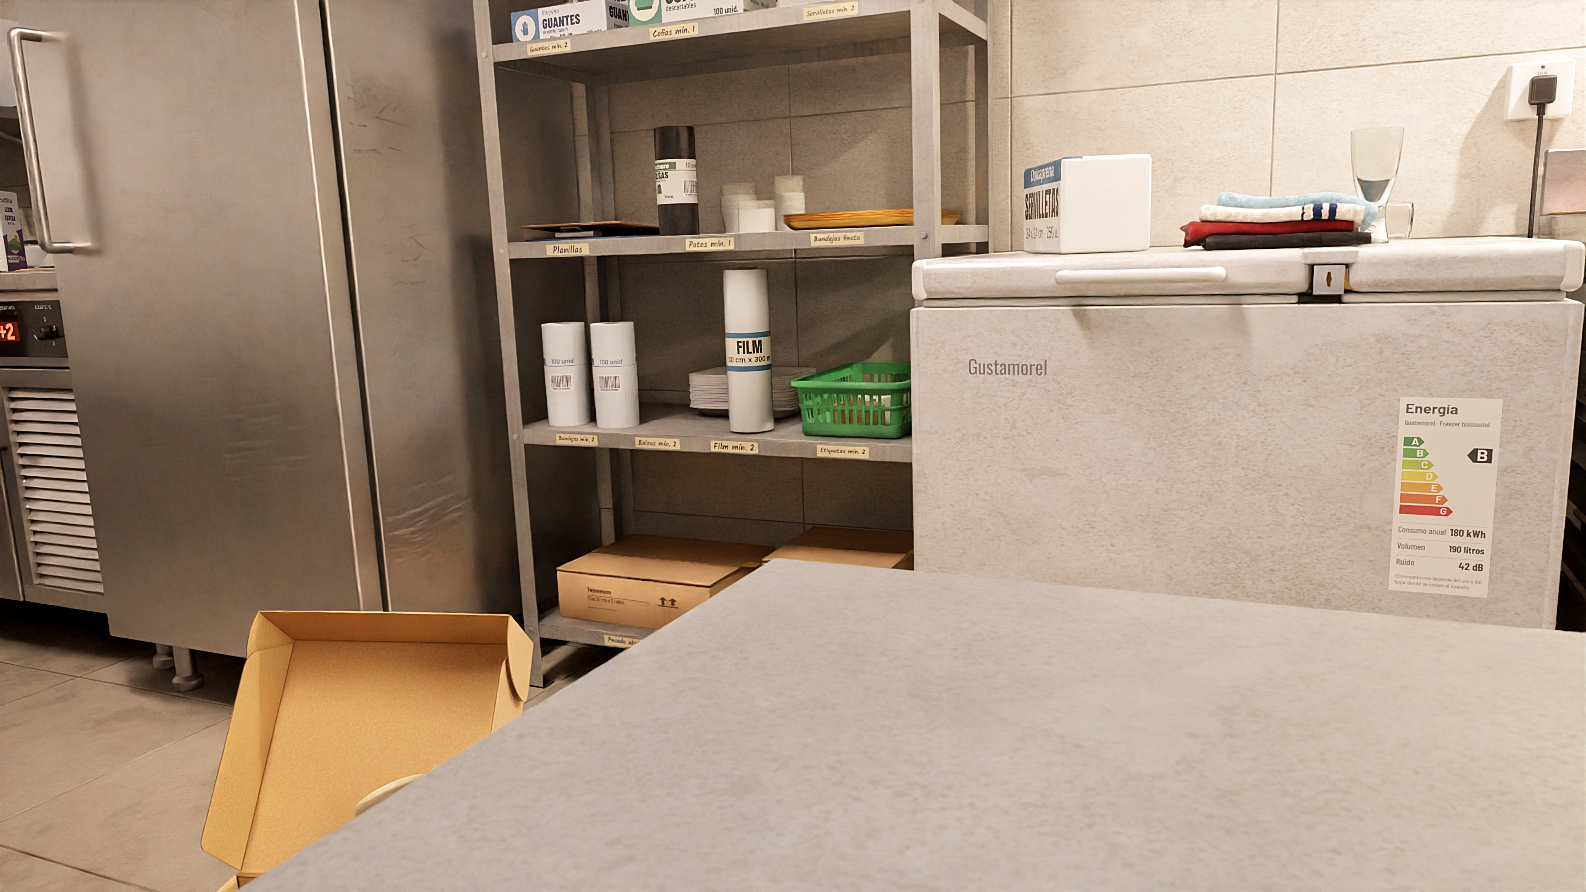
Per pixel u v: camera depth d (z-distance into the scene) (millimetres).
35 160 2026
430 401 2087
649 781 361
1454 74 1786
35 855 1707
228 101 1869
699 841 323
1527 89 1718
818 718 404
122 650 2608
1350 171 1870
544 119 2365
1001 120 2090
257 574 2047
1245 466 1360
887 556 2076
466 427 2181
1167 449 1394
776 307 2348
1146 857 306
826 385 1935
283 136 1833
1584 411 1568
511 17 2097
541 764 376
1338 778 346
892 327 2250
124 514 2173
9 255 2506
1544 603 1255
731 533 2492
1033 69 2050
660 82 2366
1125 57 1982
